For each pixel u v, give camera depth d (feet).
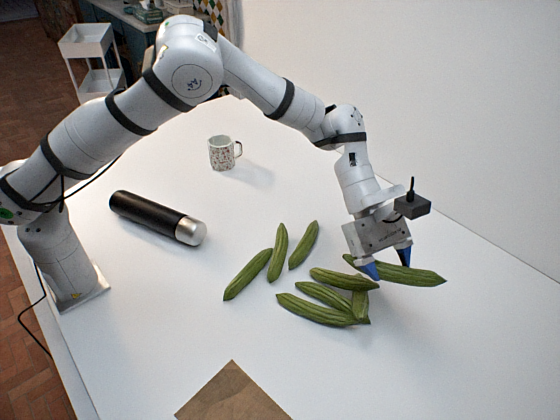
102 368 2.325
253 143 4.439
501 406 2.240
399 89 3.358
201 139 4.465
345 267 3.030
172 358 2.393
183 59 1.504
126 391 2.225
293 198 3.680
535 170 2.756
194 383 2.278
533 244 3.017
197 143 4.392
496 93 2.733
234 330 2.562
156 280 2.859
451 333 2.607
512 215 3.049
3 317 5.143
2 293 5.439
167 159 4.115
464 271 3.045
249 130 4.673
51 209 2.187
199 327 2.569
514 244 3.147
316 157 4.259
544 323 2.695
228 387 2.264
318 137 2.276
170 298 2.740
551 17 2.288
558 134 2.537
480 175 3.114
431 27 2.891
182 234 3.018
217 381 2.289
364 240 2.121
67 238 2.373
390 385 2.314
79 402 2.176
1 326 5.037
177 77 1.550
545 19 2.315
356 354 2.463
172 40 1.519
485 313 2.743
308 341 2.521
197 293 2.783
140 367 2.340
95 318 2.589
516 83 2.601
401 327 2.629
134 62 8.380
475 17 2.619
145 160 4.084
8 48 13.259
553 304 2.826
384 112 3.600
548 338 2.603
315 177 3.963
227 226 3.342
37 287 2.777
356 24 3.408
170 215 3.089
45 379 4.528
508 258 3.174
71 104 10.094
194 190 3.717
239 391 2.249
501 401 2.263
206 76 1.574
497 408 2.230
